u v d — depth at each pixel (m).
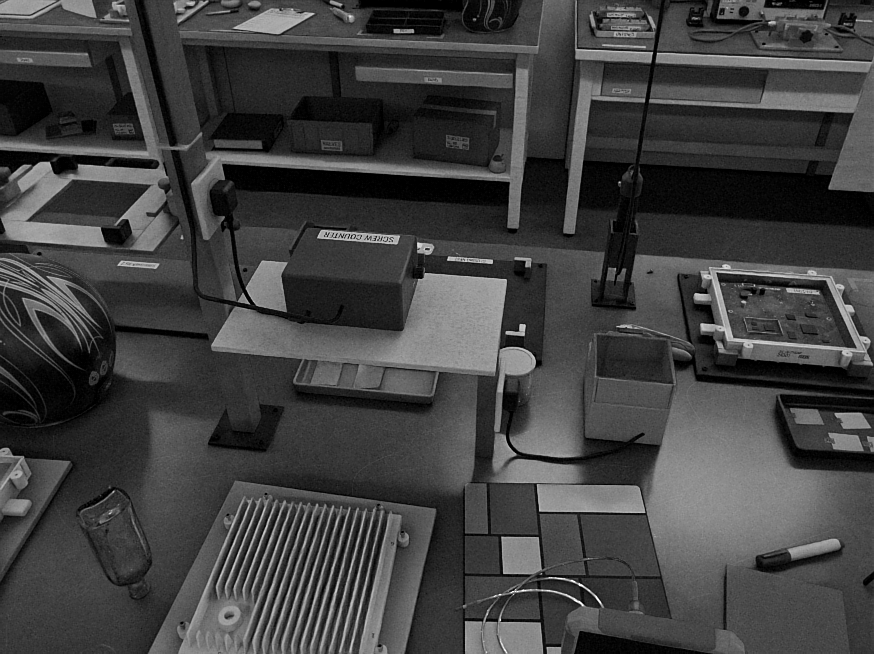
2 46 3.205
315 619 0.970
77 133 3.760
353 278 1.027
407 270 1.054
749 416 1.299
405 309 1.067
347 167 3.502
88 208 3.585
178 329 1.474
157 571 1.059
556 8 3.510
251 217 3.516
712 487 1.176
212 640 0.944
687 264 1.671
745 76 2.864
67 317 1.196
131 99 3.821
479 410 1.162
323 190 3.723
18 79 4.114
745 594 1.017
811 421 1.282
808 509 1.143
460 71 2.989
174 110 0.915
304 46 3.006
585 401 1.291
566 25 3.550
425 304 1.128
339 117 3.795
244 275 1.621
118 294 1.567
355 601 0.979
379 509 1.109
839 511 1.140
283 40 2.967
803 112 3.646
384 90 3.867
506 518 1.128
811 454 1.214
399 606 1.004
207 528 1.117
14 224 1.392
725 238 3.364
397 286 1.019
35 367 1.172
